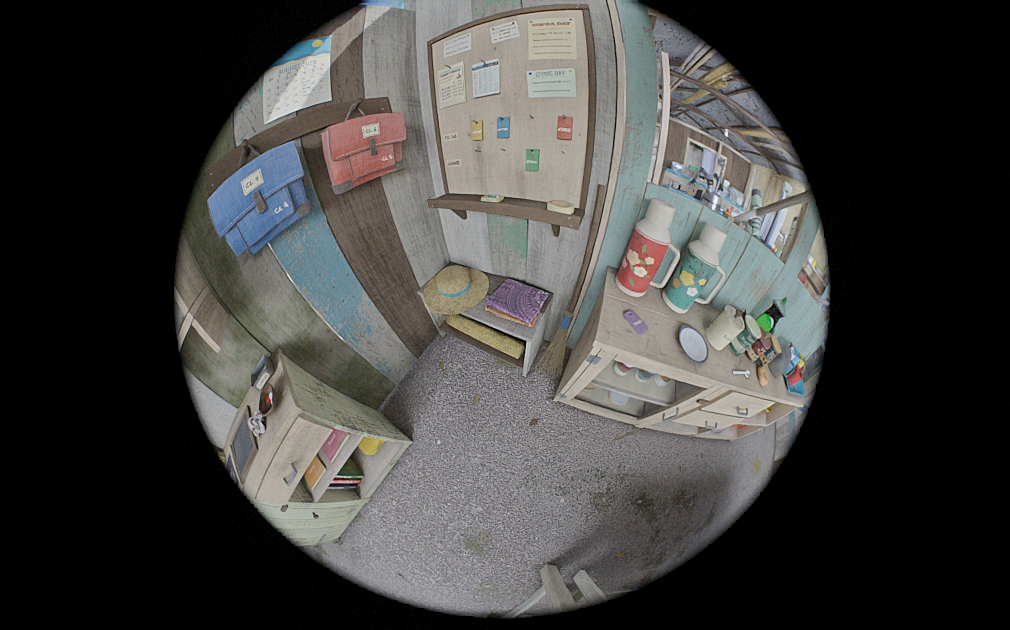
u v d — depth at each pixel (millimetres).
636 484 524
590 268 766
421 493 590
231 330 165
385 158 479
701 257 362
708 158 1683
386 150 463
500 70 339
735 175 1375
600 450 740
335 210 476
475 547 354
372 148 405
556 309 1038
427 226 934
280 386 260
